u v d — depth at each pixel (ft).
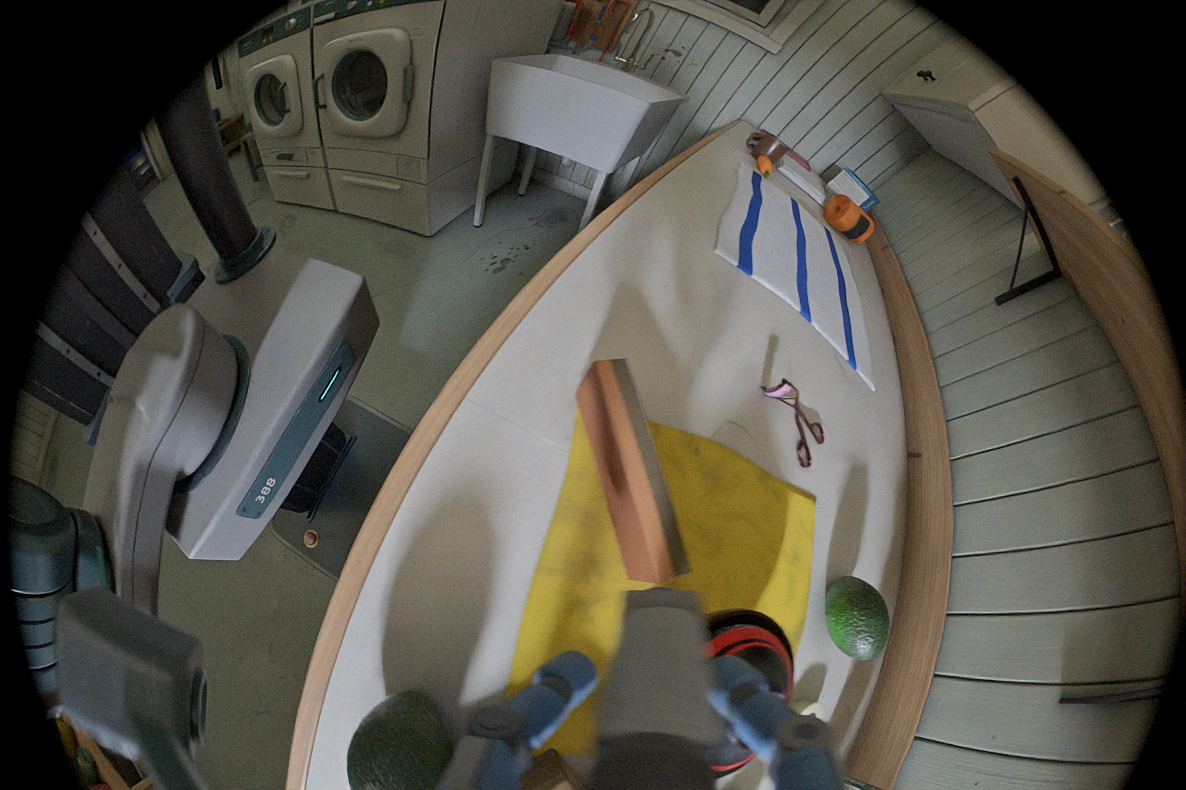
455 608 0.684
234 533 0.586
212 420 0.449
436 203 3.175
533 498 0.778
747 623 0.656
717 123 2.586
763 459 1.033
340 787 0.489
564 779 0.558
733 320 1.108
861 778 0.907
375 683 0.591
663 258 1.053
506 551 0.740
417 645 0.642
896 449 1.457
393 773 0.386
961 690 0.743
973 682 0.705
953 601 0.982
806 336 1.278
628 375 0.712
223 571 2.305
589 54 1.821
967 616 0.879
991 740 0.477
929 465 1.330
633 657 0.197
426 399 3.481
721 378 1.028
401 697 0.538
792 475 1.073
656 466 0.699
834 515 1.133
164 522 0.345
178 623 1.827
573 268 0.915
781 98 1.766
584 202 4.762
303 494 2.011
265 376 0.573
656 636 0.218
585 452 0.830
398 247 3.538
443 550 0.695
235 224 0.365
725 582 0.912
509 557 0.740
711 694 0.165
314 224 3.035
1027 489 0.718
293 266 0.607
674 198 1.181
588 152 2.449
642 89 2.102
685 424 0.947
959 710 0.702
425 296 3.609
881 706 1.051
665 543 0.679
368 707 0.573
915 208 1.610
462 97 1.743
